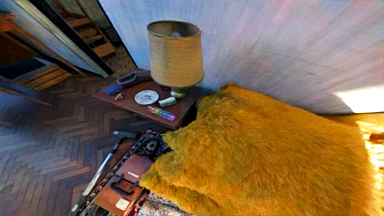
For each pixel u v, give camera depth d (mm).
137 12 440
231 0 306
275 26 323
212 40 432
